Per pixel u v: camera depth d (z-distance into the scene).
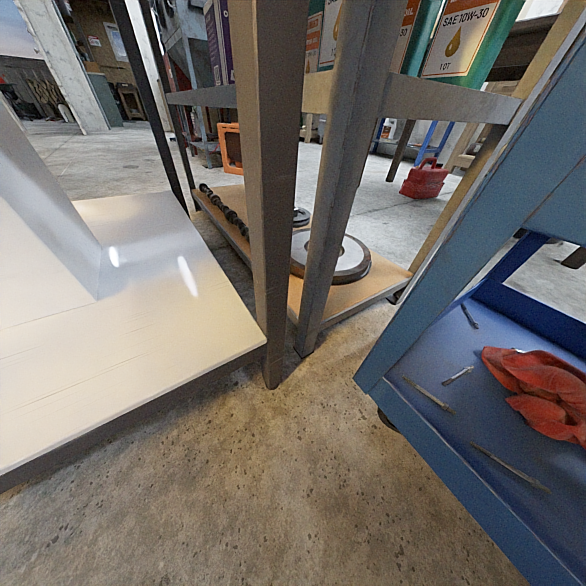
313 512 0.325
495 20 0.281
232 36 0.118
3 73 5.324
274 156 0.144
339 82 0.188
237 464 0.364
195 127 2.507
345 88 0.185
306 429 0.409
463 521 0.325
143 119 6.751
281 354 0.364
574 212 0.109
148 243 0.487
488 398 0.337
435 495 0.346
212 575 0.277
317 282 0.337
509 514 0.197
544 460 0.278
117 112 4.833
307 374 0.495
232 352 0.281
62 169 1.798
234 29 0.114
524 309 0.453
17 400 0.225
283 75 0.119
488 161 0.398
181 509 0.321
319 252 0.303
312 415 0.429
